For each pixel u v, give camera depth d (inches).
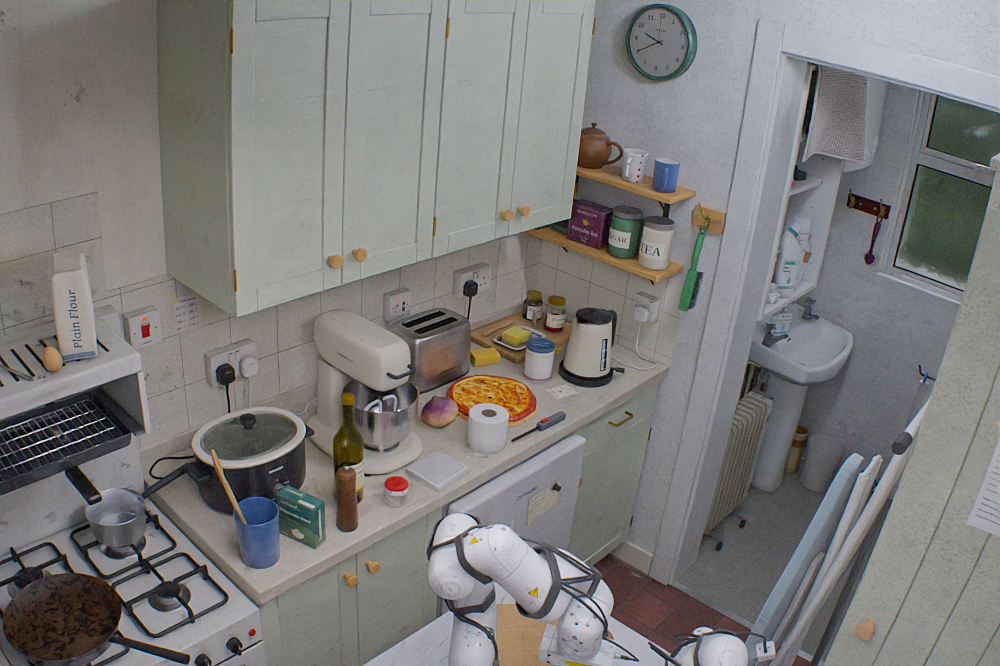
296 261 74.95
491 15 81.71
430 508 84.53
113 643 63.64
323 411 92.16
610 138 111.64
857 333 147.62
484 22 81.37
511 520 94.71
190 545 76.27
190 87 67.12
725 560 132.92
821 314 151.64
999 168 48.68
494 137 88.94
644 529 127.17
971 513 55.70
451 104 81.96
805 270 127.73
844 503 70.70
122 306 76.38
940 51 79.35
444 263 109.91
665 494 122.52
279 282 74.03
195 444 77.57
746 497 141.99
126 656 62.64
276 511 72.96
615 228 108.34
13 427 66.38
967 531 56.33
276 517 71.23
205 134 67.27
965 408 54.39
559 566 53.17
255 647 71.03
